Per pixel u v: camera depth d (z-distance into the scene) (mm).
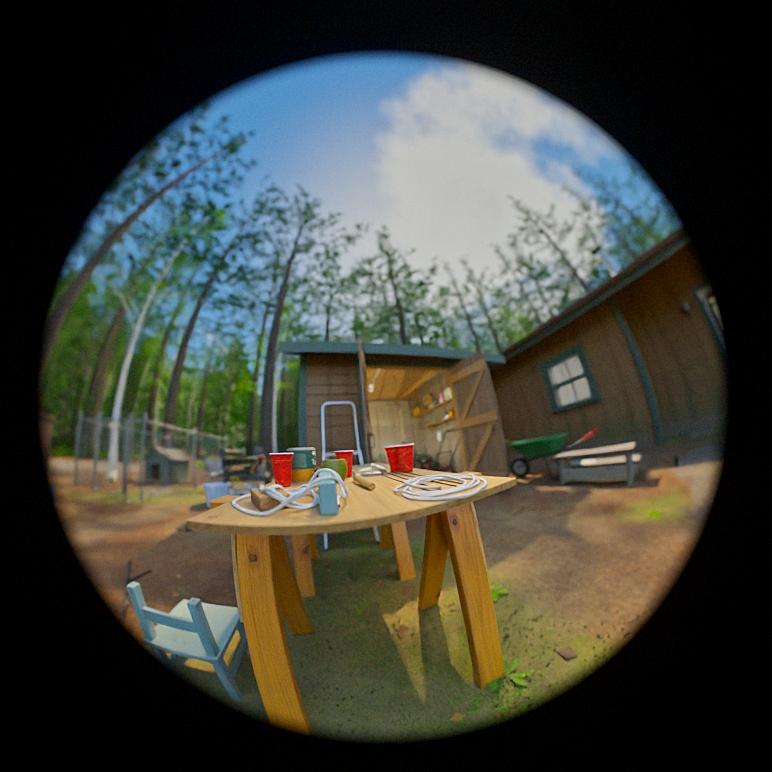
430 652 347
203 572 668
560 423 3141
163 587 409
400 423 5948
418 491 375
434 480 481
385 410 5942
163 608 293
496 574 706
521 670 183
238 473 2974
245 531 207
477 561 414
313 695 180
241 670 199
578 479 1482
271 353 7240
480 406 2520
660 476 723
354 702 173
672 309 1084
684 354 1020
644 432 1544
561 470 1705
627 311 1892
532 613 385
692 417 921
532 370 3818
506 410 4630
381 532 1220
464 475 472
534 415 3789
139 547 607
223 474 2444
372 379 3900
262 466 3562
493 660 228
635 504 662
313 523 240
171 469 3063
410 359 3003
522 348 3652
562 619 293
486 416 2397
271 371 7080
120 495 1363
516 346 3728
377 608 613
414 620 519
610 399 2147
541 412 3609
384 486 502
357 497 397
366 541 1375
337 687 220
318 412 2412
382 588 766
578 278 8473
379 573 911
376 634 457
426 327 11841
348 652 366
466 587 367
